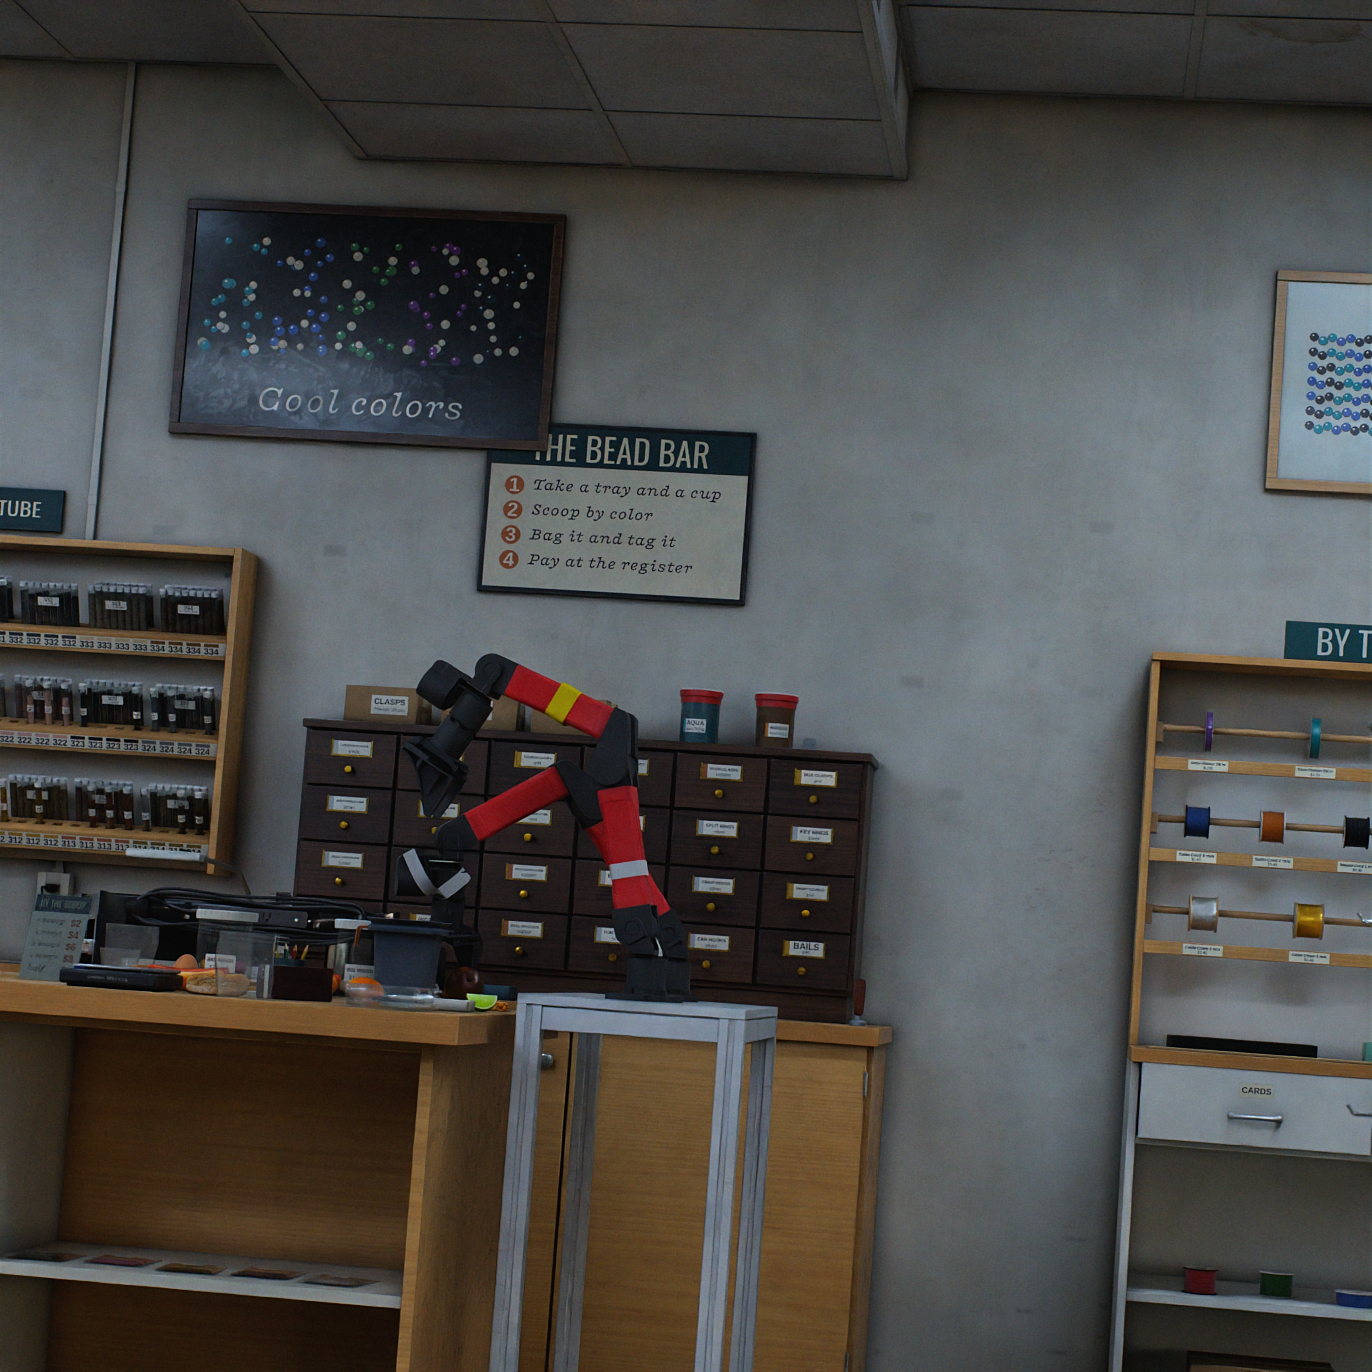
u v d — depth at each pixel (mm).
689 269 7204
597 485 7166
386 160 7319
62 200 7408
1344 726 6904
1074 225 7103
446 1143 4756
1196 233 7067
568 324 7226
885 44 6382
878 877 7014
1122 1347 6357
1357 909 6862
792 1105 6503
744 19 6052
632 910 4977
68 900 5013
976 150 7148
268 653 7238
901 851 7013
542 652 7159
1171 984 6896
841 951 6777
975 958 6970
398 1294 4628
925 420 7102
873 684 7058
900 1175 6944
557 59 6417
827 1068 6501
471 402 7220
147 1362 5026
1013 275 7109
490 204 7277
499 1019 4891
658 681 7119
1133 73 6922
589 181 7253
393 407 7242
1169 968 6899
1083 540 7031
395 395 7244
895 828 7020
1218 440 7015
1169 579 6999
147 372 7340
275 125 7361
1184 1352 6819
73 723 7183
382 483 7244
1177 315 7054
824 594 7091
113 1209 5058
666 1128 6530
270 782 7208
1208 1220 6840
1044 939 6955
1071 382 7069
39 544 7176
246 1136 5042
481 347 7230
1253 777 6917
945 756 7022
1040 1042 6934
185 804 7125
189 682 7238
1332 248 7026
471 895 6889
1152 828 6816
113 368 7352
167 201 7375
